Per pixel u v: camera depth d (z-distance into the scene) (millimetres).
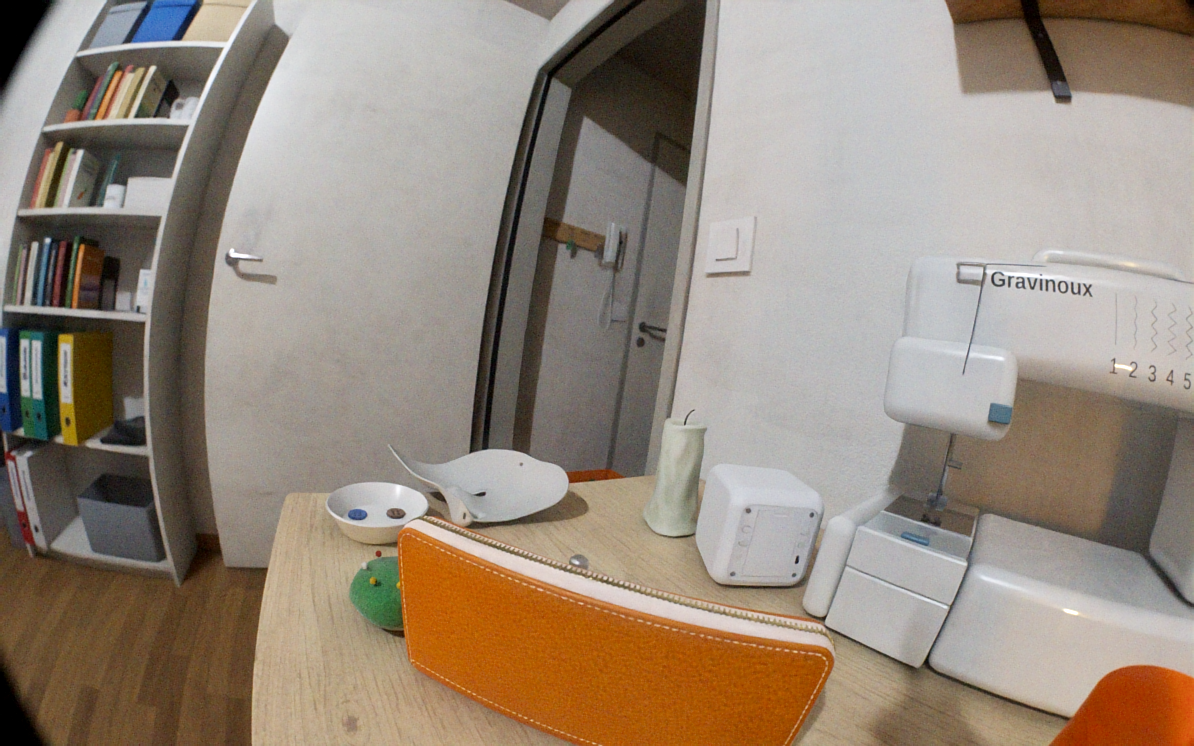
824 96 446
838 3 399
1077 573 126
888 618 196
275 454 980
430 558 140
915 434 362
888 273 393
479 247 1321
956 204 321
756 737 106
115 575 478
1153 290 92
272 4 618
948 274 217
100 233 494
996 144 270
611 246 1762
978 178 296
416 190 1146
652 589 129
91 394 487
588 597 123
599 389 1909
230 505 879
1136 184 136
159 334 651
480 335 1378
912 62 332
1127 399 118
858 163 416
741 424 552
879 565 209
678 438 377
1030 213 252
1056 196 224
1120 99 118
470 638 137
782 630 110
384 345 1175
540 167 1433
